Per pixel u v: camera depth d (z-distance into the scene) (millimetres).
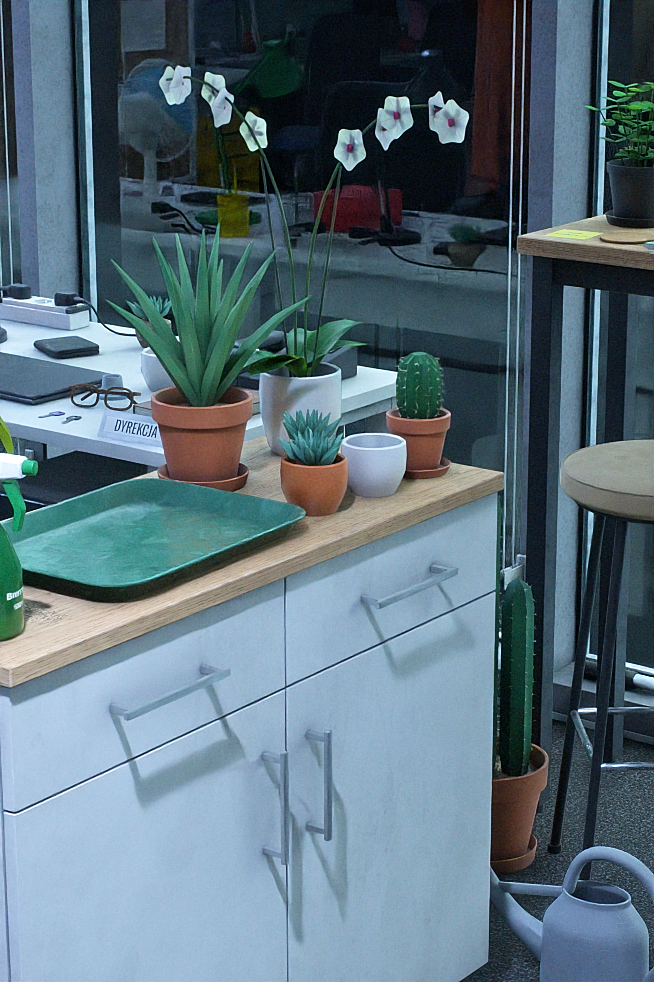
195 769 2773
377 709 3072
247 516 2991
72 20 5139
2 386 4080
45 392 4036
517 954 3623
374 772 3092
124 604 2669
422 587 3045
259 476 3200
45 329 4636
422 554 3099
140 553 2845
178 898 2788
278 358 3247
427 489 3136
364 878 3115
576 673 3866
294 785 2946
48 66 5107
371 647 3044
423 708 3165
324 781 2945
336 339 3309
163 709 2704
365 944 3144
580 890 3512
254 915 2922
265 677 2857
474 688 3265
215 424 3073
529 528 4006
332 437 3018
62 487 4025
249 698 2837
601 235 3840
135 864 2710
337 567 2943
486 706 3300
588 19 4326
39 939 2592
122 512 3017
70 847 2609
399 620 3080
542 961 3508
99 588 2663
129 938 2724
